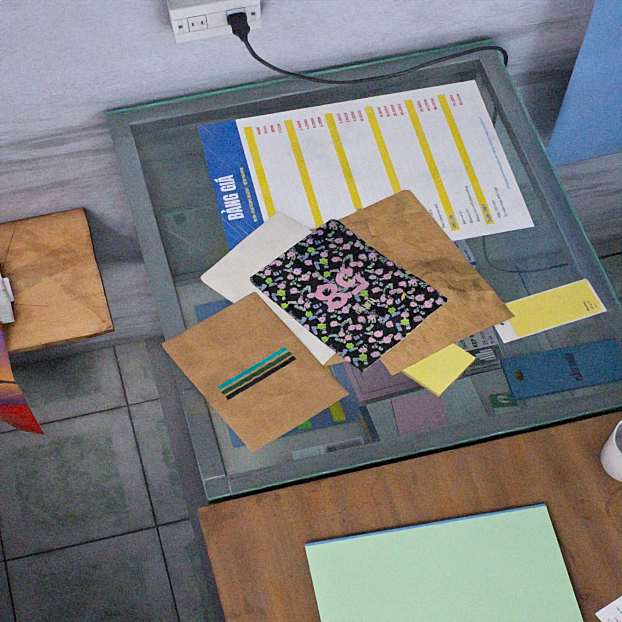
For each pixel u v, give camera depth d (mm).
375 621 1396
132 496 2407
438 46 1842
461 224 1675
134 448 2458
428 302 1584
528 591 1412
